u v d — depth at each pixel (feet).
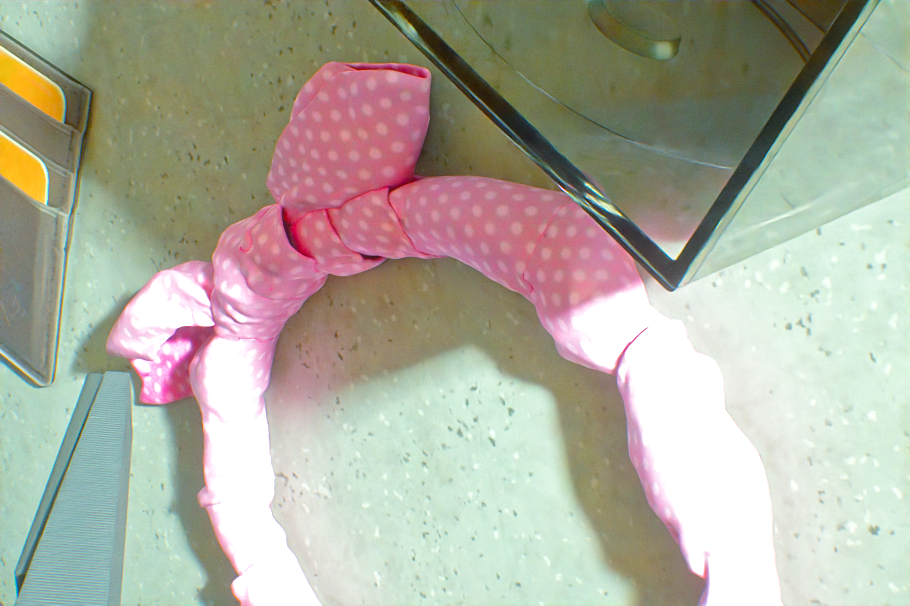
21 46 1.262
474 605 1.102
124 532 0.588
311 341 1.142
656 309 0.946
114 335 1.169
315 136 0.999
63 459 0.579
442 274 1.047
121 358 1.288
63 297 1.305
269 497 1.197
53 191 1.268
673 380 0.894
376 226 1.001
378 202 0.995
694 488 0.892
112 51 1.203
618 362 0.913
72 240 1.292
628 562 1.007
